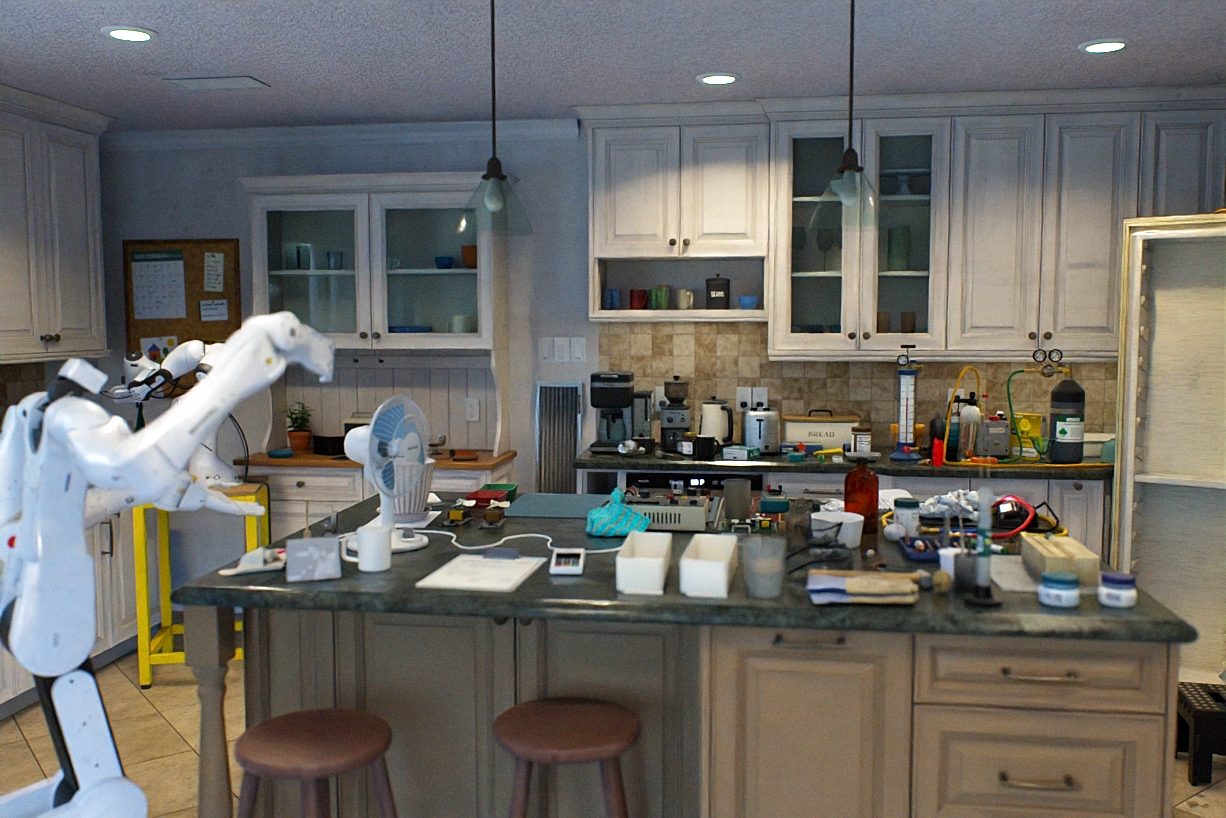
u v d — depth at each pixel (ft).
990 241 14.924
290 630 8.922
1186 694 11.801
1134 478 13.298
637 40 11.844
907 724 7.368
